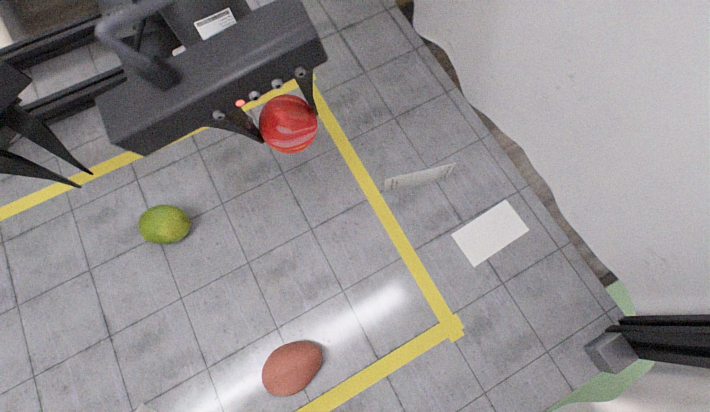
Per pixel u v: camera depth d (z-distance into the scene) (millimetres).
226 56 184
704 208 348
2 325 499
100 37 144
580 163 478
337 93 617
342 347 489
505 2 433
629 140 393
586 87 414
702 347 366
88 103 597
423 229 541
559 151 503
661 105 345
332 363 483
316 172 570
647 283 472
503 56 485
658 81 337
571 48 398
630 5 326
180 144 586
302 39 181
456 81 1674
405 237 537
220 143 587
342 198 557
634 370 654
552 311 504
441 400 469
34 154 581
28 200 556
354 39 653
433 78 626
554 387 474
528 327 497
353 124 598
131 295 511
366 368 481
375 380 476
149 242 535
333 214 549
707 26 282
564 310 504
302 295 511
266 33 184
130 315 503
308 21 182
